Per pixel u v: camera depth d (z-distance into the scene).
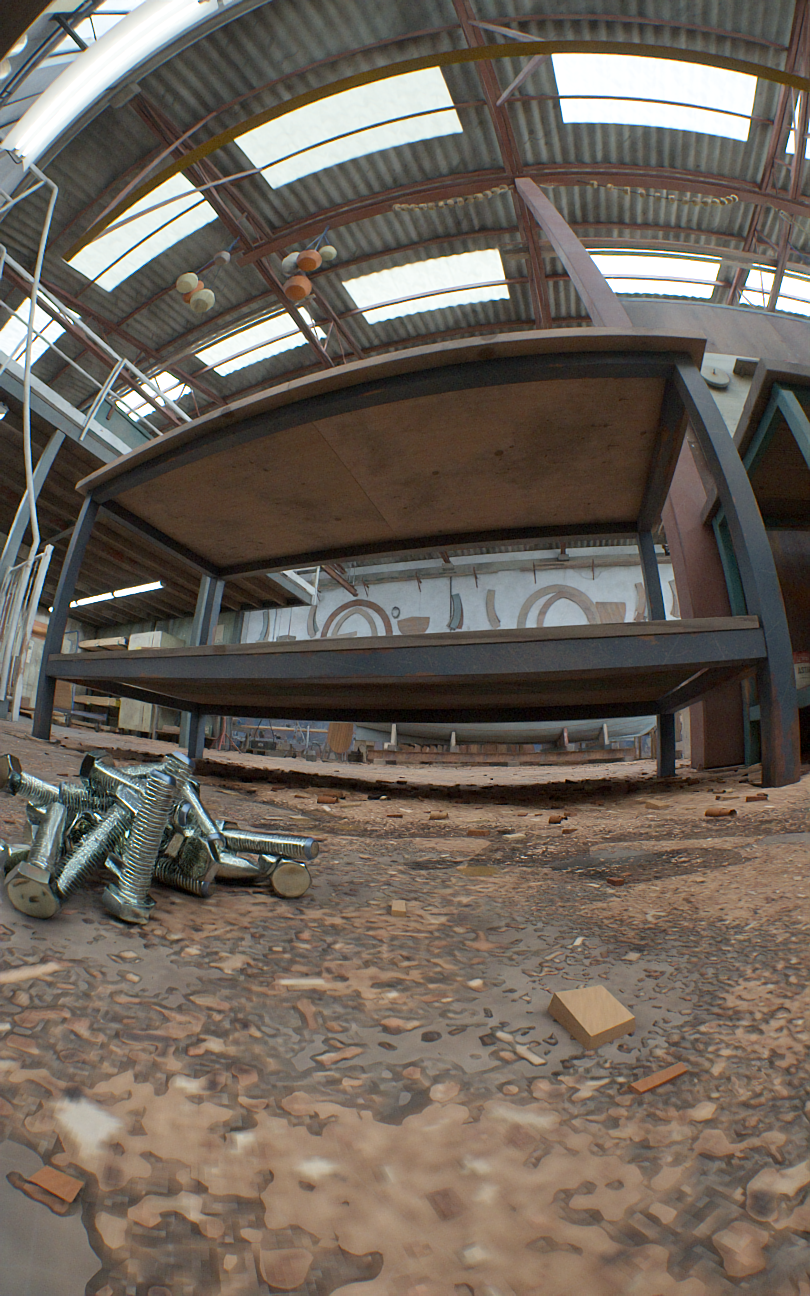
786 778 0.386
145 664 0.768
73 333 4.094
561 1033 0.068
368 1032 0.074
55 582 5.689
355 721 1.332
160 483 1.100
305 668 0.646
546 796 0.700
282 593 6.336
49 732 0.908
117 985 0.068
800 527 1.050
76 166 1.681
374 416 0.891
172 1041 0.054
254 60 1.137
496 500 1.197
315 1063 0.058
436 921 0.159
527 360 0.683
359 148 2.661
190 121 1.740
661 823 0.348
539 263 3.725
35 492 2.303
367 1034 0.073
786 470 0.864
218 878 0.189
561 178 2.361
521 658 0.552
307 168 2.898
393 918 0.162
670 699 0.957
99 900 0.118
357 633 12.888
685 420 0.766
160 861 0.160
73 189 1.999
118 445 3.033
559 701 1.077
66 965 0.067
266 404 0.840
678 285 4.342
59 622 0.973
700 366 0.607
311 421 0.852
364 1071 0.057
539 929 0.143
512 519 1.290
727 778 0.761
